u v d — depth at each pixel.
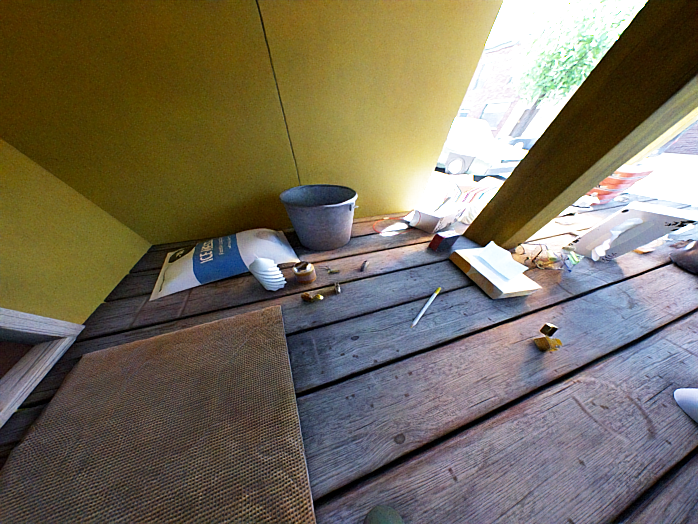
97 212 0.558
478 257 0.588
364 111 0.569
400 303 0.494
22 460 0.252
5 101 0.372
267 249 0.588
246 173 0.614
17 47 0.331
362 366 0.364
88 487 0.235
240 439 0.270
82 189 0.522
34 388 0.333
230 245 0.582
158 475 0.245
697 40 0.280
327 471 0.254
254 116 0.503
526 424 0.294
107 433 0.275
